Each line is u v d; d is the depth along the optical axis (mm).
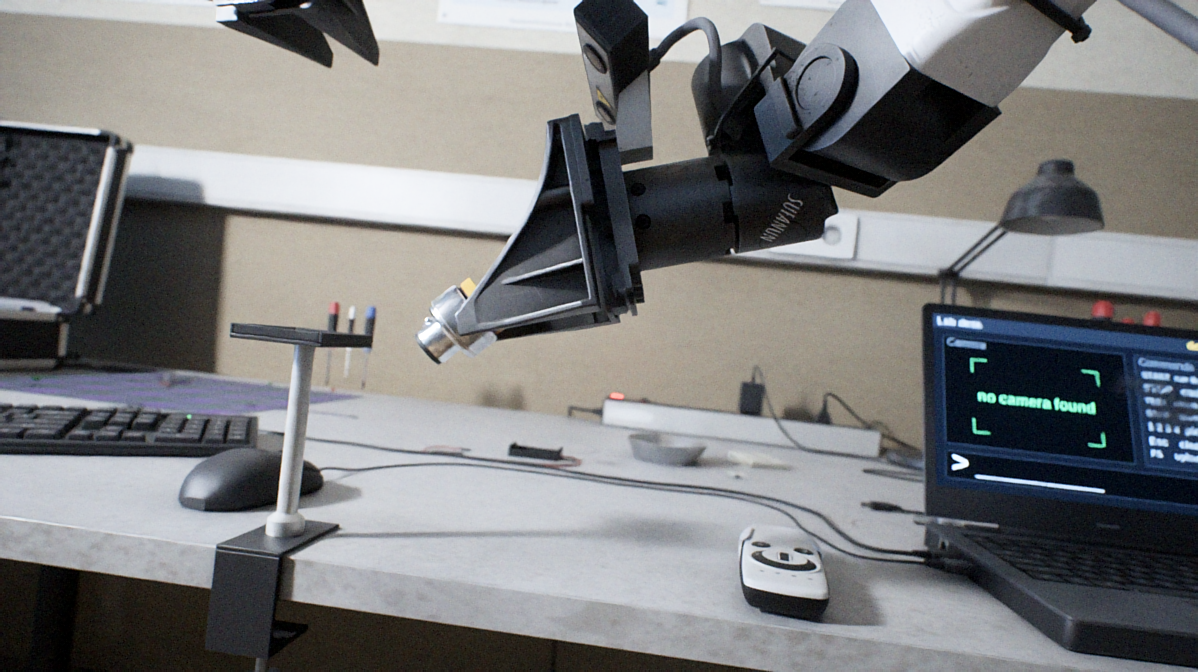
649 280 1346
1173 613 414
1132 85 1272
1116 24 1275
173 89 1433
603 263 372
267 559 398
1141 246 1217
